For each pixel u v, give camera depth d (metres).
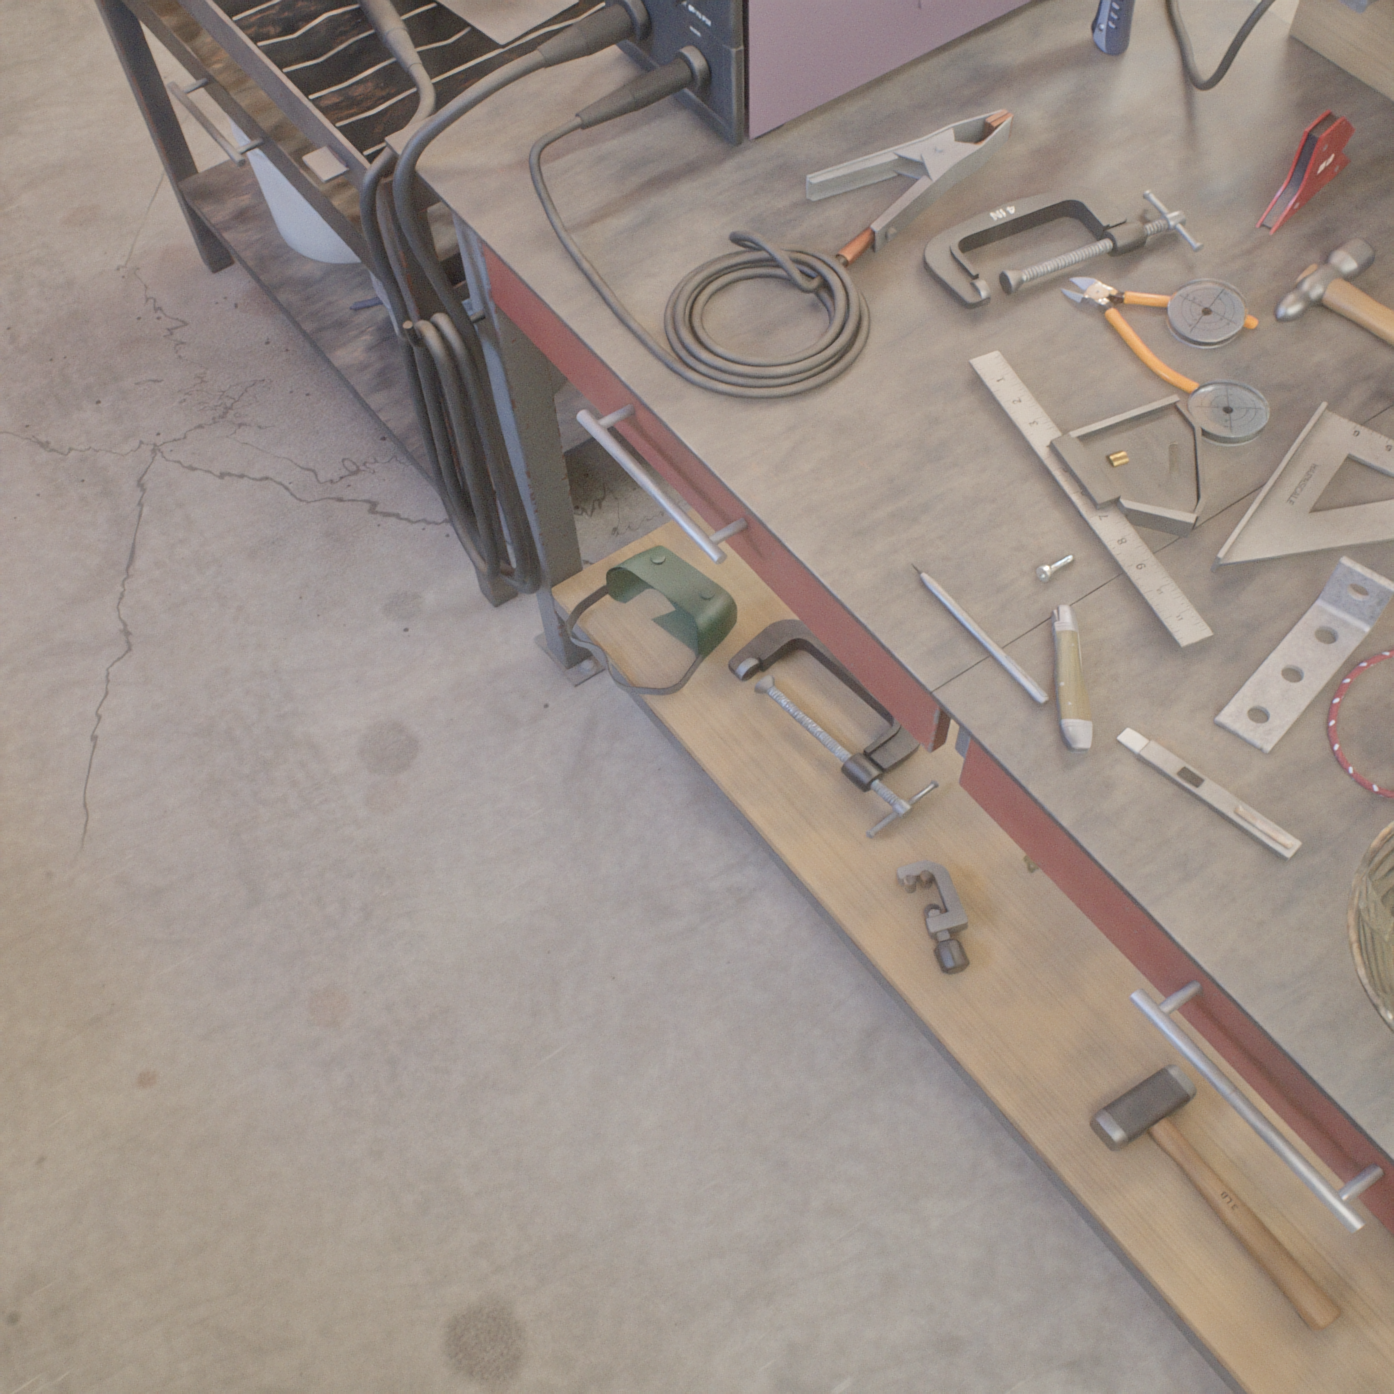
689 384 1.305
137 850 2.110
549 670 2.223
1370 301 1.288
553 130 1.358
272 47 1.715
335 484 2.409
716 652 1.969
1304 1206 1.604
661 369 1.315
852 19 1.391
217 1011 1.991
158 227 2.709
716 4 1.314
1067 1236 1.808
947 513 1.227
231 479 2.423
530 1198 1.857
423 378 1.706
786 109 1.428
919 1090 1.901
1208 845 1.077
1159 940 1.138
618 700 2.194
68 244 2.698
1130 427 1.246
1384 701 1.127
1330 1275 1.569
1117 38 1.465
